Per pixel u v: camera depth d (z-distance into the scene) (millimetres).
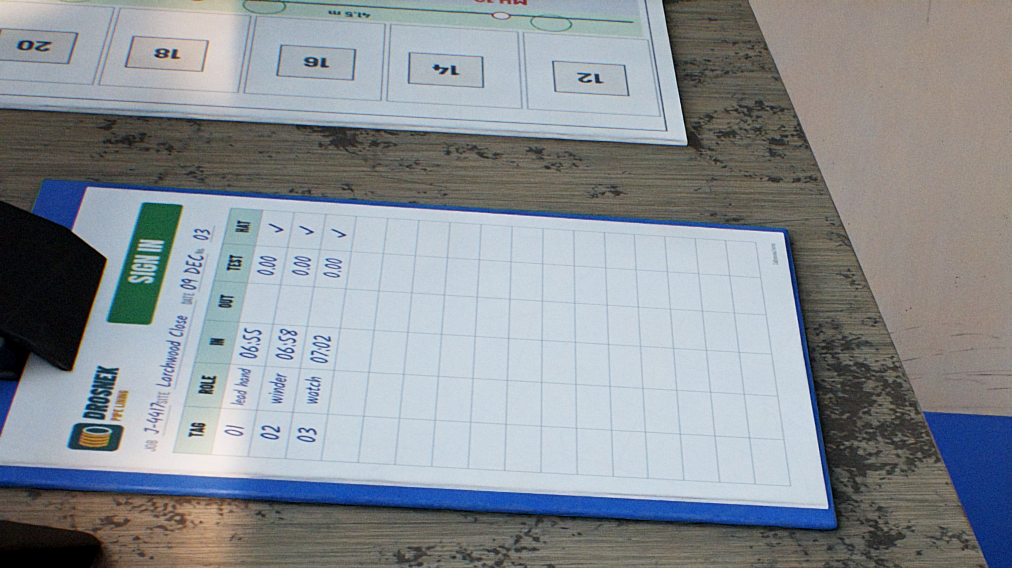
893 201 2119
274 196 1046
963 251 2160
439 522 865
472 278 1002
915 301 2180
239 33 1183
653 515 878
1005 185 2129
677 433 920
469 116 1134
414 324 966
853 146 2082
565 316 984
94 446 871
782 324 998
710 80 1204
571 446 905
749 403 944
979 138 2099
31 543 814
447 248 1020
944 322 2198
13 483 852
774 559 868
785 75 2034
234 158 1079
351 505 868
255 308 963
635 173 1110
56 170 1052
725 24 1264
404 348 950
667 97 1175
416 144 1110
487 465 888
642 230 1053
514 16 1236
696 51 1231
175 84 1128
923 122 2081
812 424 936
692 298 1008
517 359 952
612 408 930
